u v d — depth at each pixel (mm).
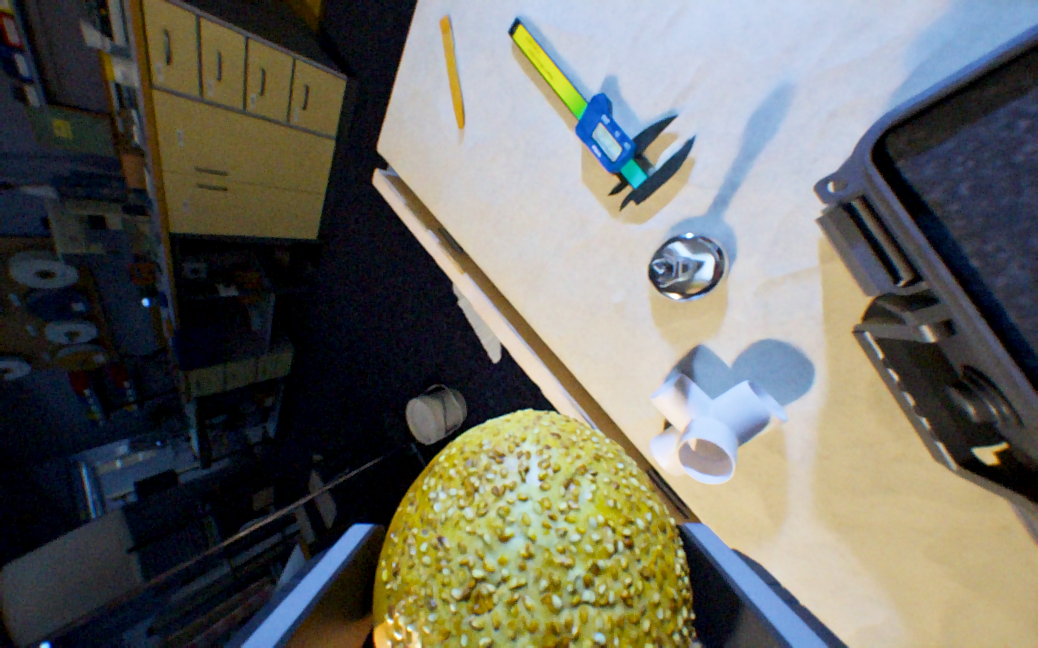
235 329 2941
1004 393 140
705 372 270
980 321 135
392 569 64
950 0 167
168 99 1386
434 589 58
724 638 59
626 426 323
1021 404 134
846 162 175
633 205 281
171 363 2539
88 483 6407
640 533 62
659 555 62
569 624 53
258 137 1681
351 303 2389
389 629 61
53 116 1558
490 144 363
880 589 226
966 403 158
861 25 186
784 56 208
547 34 300
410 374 2061
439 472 73
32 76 1379
